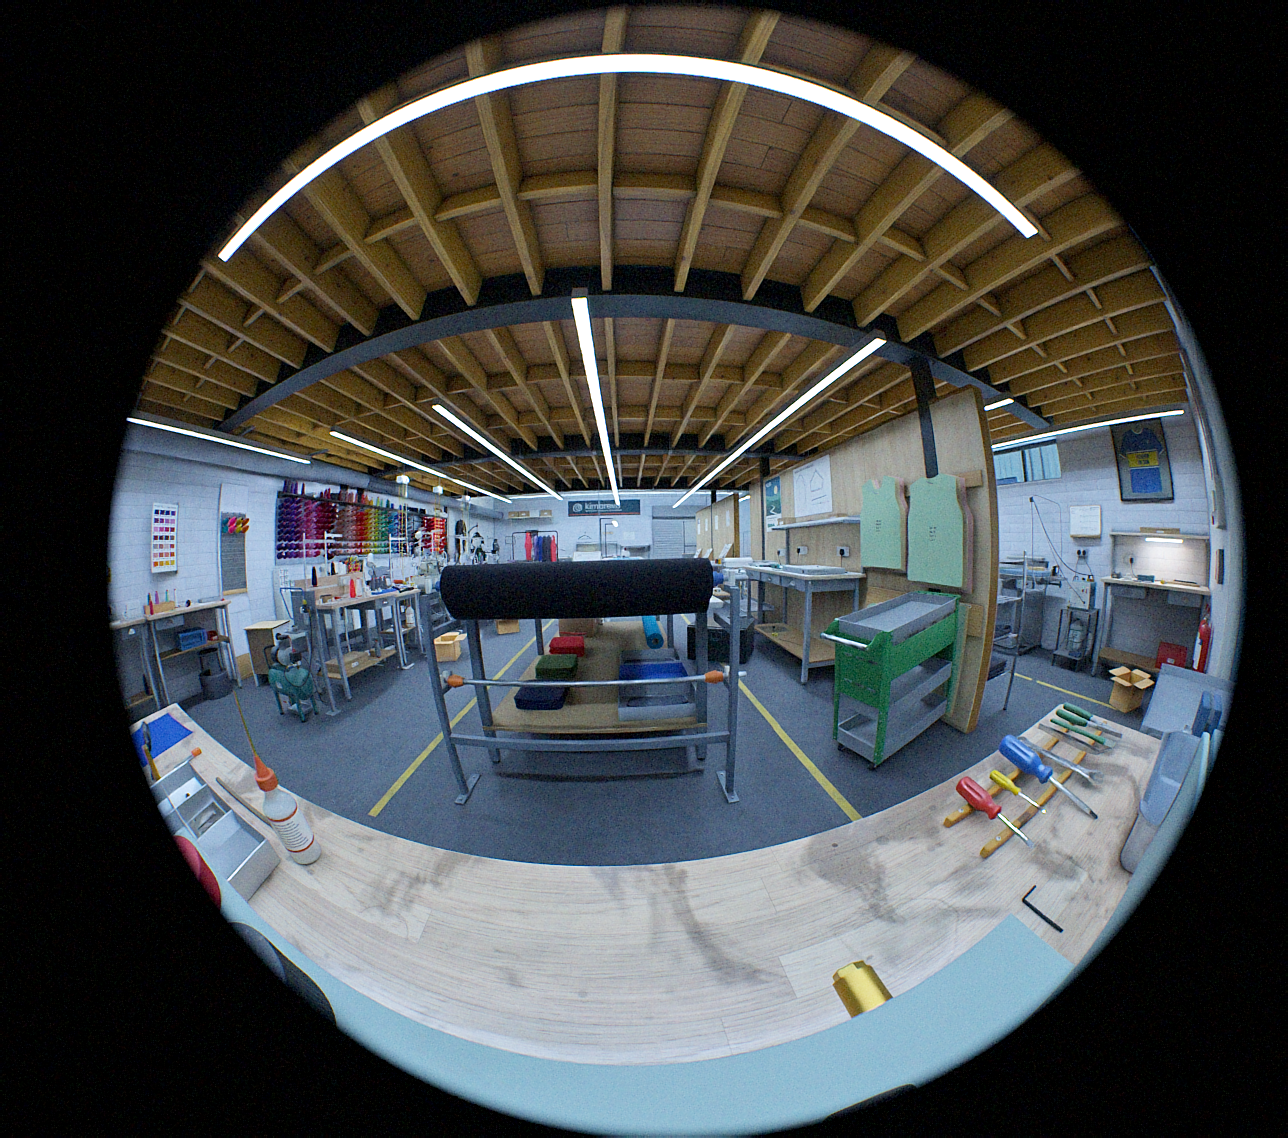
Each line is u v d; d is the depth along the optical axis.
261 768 0.109
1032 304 0.819
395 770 1.298
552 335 1.820
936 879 0.160
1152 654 0.919
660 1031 0.074
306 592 1.585
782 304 1.668
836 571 2.684
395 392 2.052
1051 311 0.840
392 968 0.061
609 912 0.182
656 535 11.257
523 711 1.791
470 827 1.061
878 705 1.400
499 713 1.733
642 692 2.083
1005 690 1.904
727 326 1.858
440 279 1.200
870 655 1.437
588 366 1.866
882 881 0.181
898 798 1.186
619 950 0.145
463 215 0.807
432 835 0.943
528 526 10.713
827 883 0.197
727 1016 0.085
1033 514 2.656
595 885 0.211
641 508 11.178
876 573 2.559
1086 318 0.588
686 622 5.353
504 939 0.135
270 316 0.628
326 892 0.091
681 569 1.346
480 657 1.567
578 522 10.934
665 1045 0.062
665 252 1.346
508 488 7.442
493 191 0.691
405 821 0.965
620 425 4.237
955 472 1.667
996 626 1.685
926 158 0.358
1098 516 1.704
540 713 1.785
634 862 1.009
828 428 3.934
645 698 2.008
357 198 0.361
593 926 0.166
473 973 0.093
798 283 1.542
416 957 0.084
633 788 1.493
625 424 4.210
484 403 3.069
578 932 0.158
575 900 0.191
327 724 1.484
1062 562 2.269
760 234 1.161
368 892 0.122
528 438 3.953
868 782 1.361
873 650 1.417
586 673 2.470
